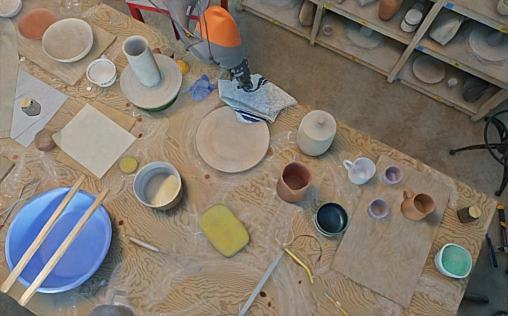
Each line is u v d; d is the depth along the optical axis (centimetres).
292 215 144.1
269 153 152.5
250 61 273.4
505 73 216.5
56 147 153.8
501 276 222.9
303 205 145.4
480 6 188.1
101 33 170.5
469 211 136.7
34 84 163.5
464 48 222.3
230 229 136.9
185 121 157.4
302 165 133.1
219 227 137.2
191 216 144.1
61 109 159.6
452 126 255.6
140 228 142.6
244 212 144.5
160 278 136.5
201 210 144.9
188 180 148.9
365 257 137.2
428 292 134.5
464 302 218.1
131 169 147.9
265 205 145.4
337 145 153.6
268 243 140.6
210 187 147.9
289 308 133.0
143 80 144.5
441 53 221.1
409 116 258.3
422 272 136.8
